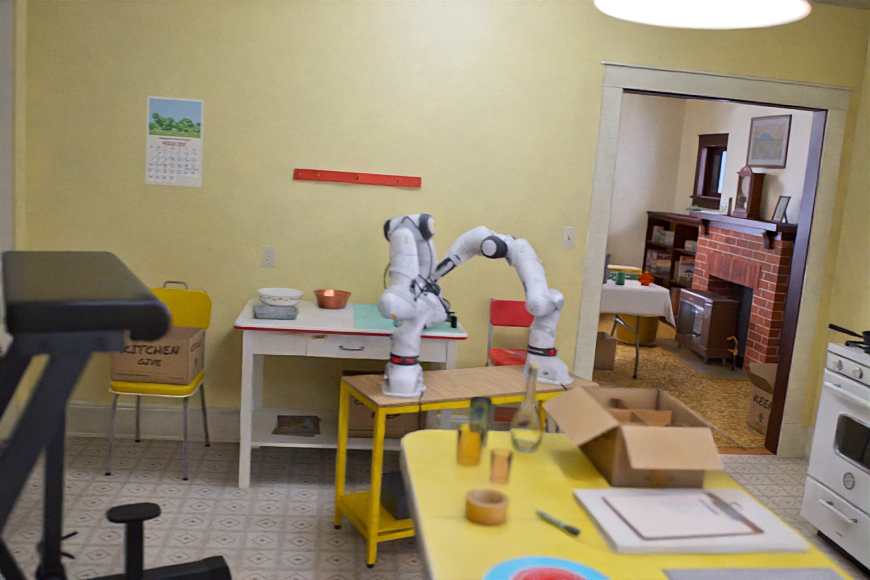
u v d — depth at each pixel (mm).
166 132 3953
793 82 4248
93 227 3995
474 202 4198
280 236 4112
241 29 3916
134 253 4040
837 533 3307
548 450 2306
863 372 3219
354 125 4059
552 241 4283
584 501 1910
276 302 3861
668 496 1964
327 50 3981
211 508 3439
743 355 7269
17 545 2978
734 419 5346
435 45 4037
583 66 4142
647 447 1993
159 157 3969
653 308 6062
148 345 3639
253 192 4058
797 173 6424
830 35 4266
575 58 4130
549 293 3376
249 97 3976
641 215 9311
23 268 2077
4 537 3028
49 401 1752
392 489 3186
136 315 1792
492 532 1758
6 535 3045
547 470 2150
